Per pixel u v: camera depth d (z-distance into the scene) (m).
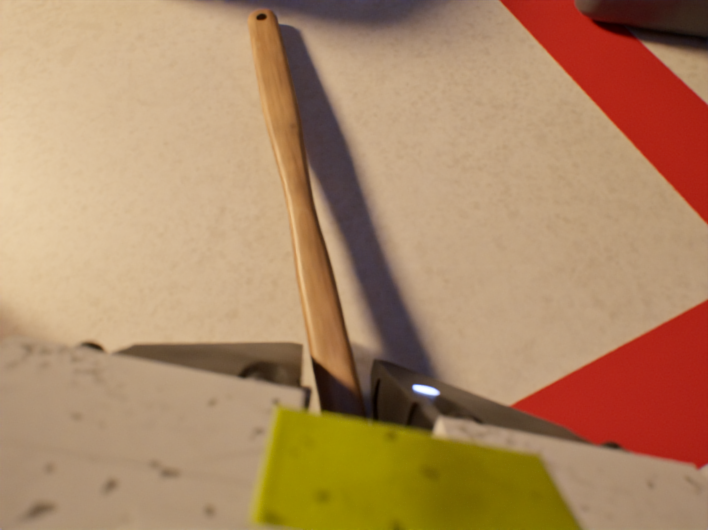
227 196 0.172
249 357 0.096
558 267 0.152
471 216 0.162
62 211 0.174
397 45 0.199
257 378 0.077
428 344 0.144
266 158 0.178
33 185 0.180
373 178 0.171
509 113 0.180
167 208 0.172
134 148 0.184
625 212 0.159
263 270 0.159
